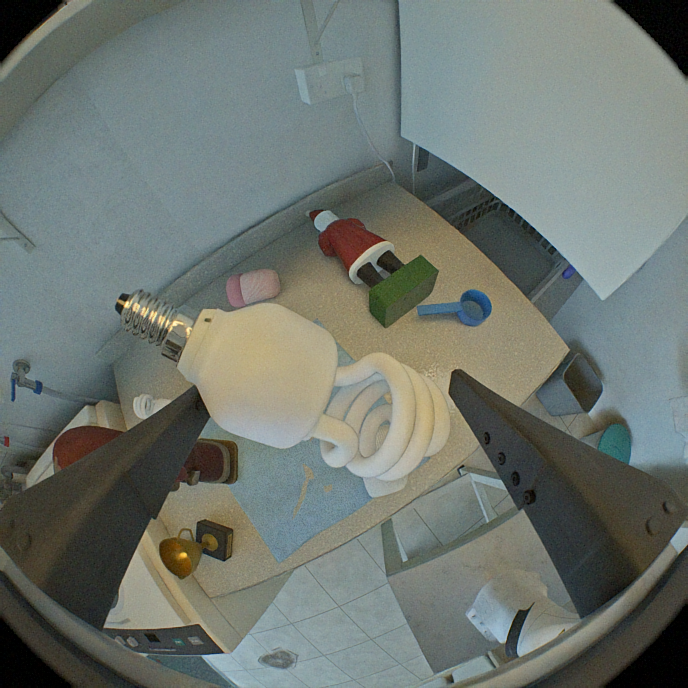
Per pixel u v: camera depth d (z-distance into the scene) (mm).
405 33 255
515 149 299
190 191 382
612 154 158
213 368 67
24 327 288
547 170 274
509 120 267
